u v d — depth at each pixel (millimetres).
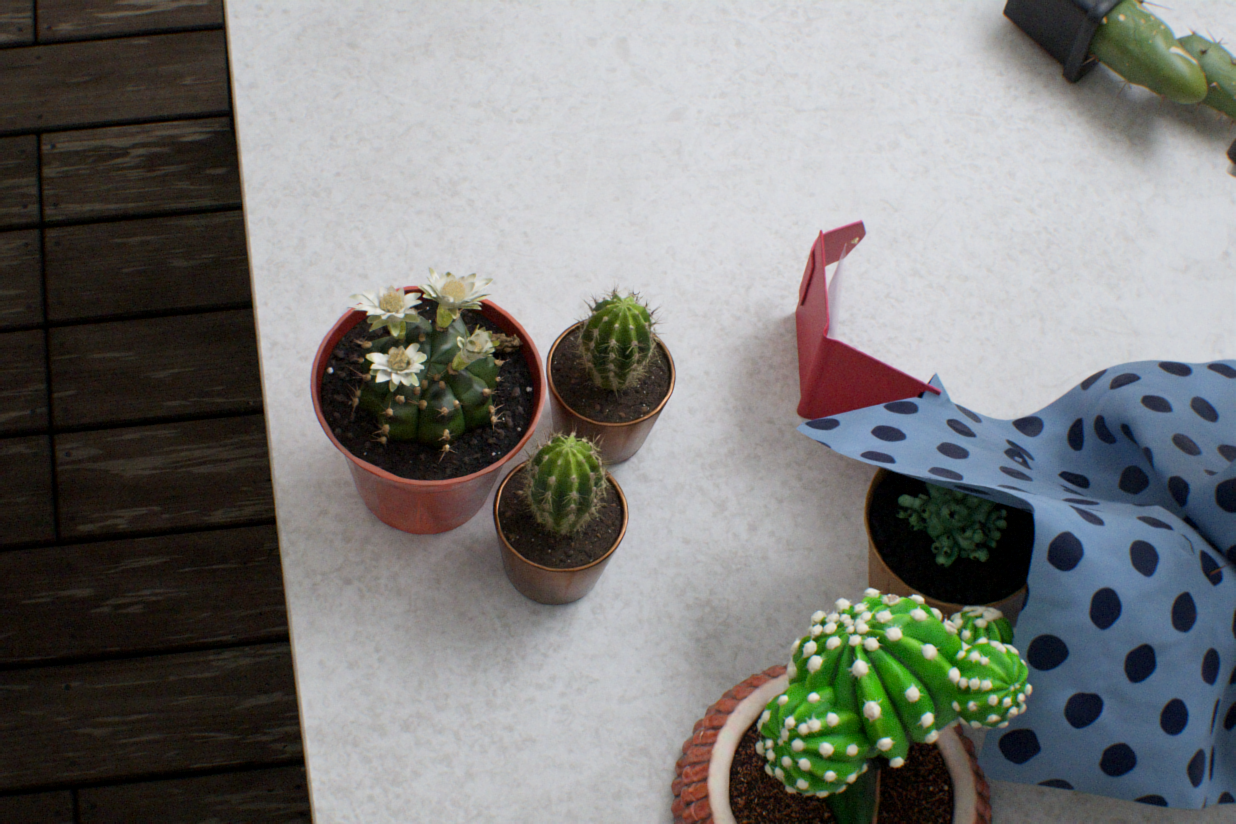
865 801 1042
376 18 1372
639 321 1136
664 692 1160
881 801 1111
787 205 1329
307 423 1221
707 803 1098
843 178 1344
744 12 1404
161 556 2065
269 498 2108
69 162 2283
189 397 2155
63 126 2308
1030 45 1415
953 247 1325
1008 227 1337
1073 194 1356
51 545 2068
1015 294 1312
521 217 1305
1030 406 1273
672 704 1157
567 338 1198
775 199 1330
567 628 1173
